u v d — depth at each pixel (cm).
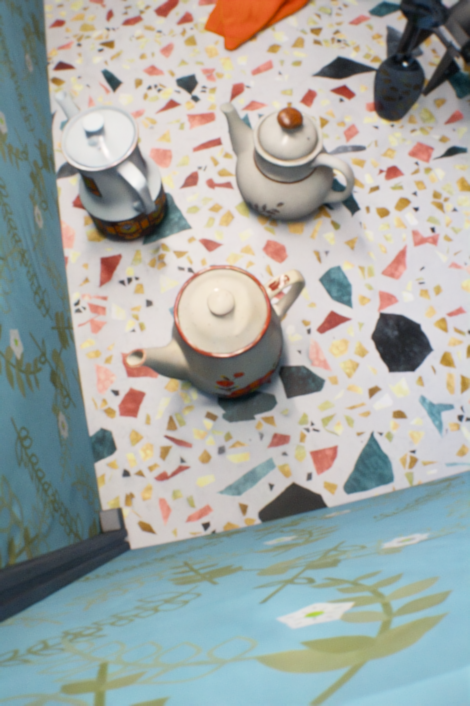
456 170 85.7
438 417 75.7
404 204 84.1
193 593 32.3
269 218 83.5
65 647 23.7
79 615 31.1
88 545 53.9
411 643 15.7
